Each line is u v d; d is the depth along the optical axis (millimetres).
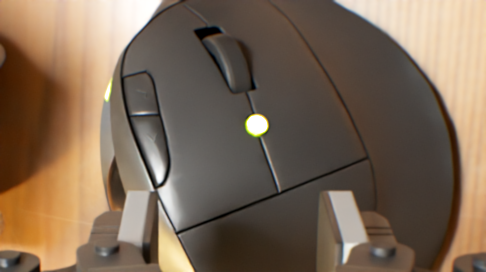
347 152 310
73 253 384
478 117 336
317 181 304
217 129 298
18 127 383
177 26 318
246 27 319
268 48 315
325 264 247
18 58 378
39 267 217
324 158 306
